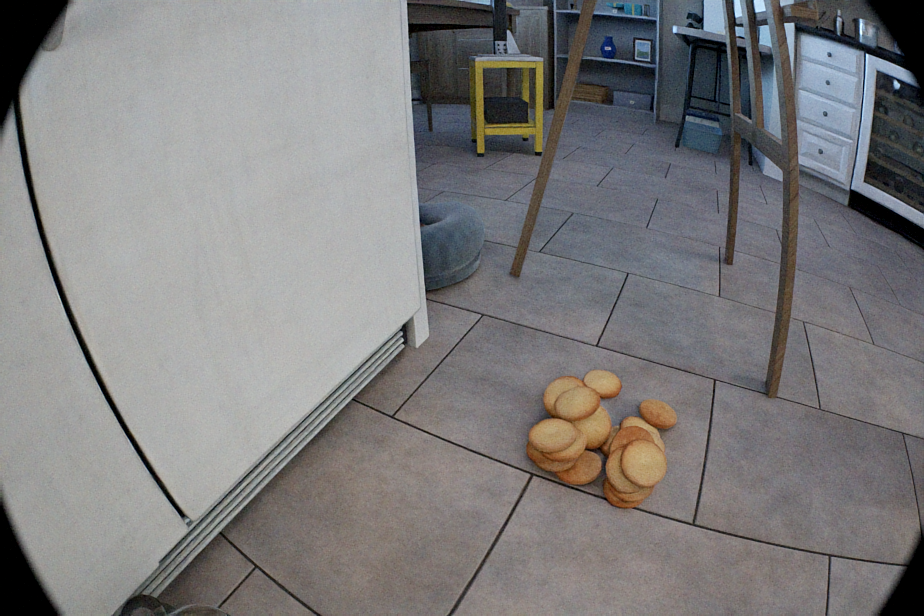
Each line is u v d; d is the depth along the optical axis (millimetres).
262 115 408
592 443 652
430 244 992
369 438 698
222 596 446
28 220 209
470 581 496
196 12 291
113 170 276
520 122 2074
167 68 290
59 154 221
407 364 850
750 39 633
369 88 540
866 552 400
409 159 665
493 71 3440
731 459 613
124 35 236
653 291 1042
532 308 995
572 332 917
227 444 463
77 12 183
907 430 563
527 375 814
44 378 244
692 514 543
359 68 512
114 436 320
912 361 730
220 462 456
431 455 669
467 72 3549
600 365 828
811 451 592
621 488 563
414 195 760
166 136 316
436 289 1075
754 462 599
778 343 673
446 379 813
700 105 3123
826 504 498
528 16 3054
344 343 630
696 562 479
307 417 655
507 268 1151
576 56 794
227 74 352
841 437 600
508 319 963
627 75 3288
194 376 408
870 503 468
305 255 524
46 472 244
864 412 635
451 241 1007
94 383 297
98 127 249
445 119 3083
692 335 890
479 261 1142
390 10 523
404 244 707
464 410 747
